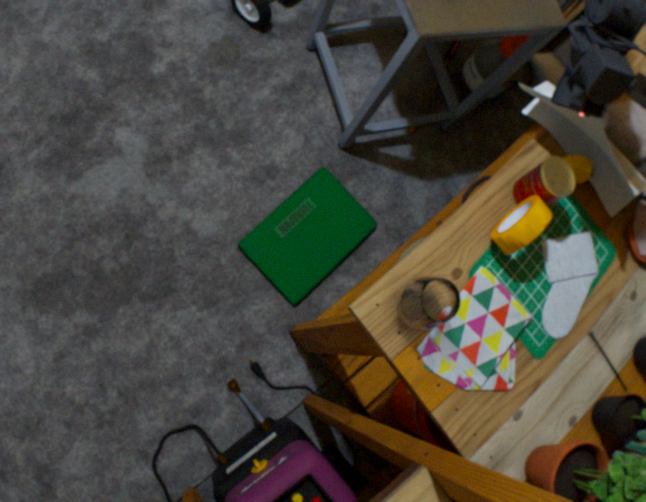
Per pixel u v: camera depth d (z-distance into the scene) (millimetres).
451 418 846
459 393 851
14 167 1788
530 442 839
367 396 1471
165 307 1730
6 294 1735
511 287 871
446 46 1853
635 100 624
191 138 1800
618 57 584
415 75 1835
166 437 1670
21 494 1653
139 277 1742
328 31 1713
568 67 685
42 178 1783
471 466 618
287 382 1701
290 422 1477
